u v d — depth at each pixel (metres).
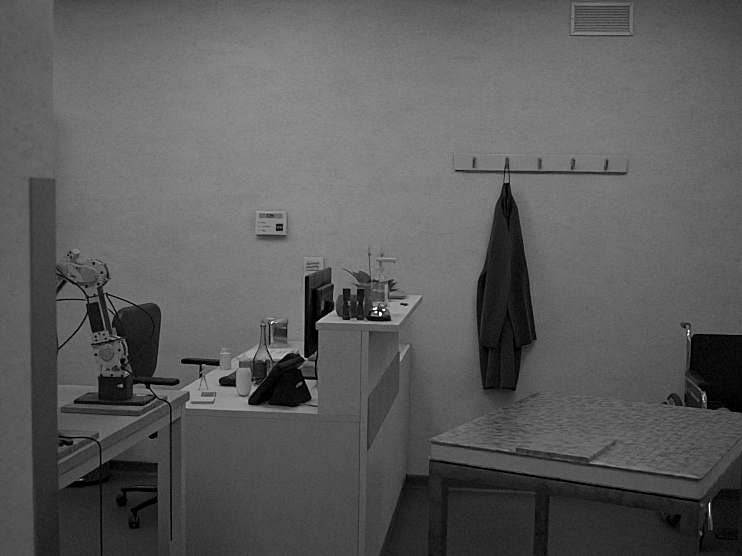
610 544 4.360
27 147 0.885
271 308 5.208
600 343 5.025
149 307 4.783
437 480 2.847
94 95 5.232
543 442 2.782
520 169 4.988
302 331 5.198
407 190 5.079
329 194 5.127
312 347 3.991
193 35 5.147
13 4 0.851
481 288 5.013
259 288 5.207
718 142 4.885
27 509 0.902
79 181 5.277
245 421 3.456
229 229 5.202
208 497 3.492
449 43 4.999
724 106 4.868
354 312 3.535
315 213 5.143
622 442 2.853
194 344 5.270
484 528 4.555
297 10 5.075
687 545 2.508
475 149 5.024
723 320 4.946
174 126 5.194
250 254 5.199
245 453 3.464
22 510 0.892
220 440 3.471
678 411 3.295
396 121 5.059
